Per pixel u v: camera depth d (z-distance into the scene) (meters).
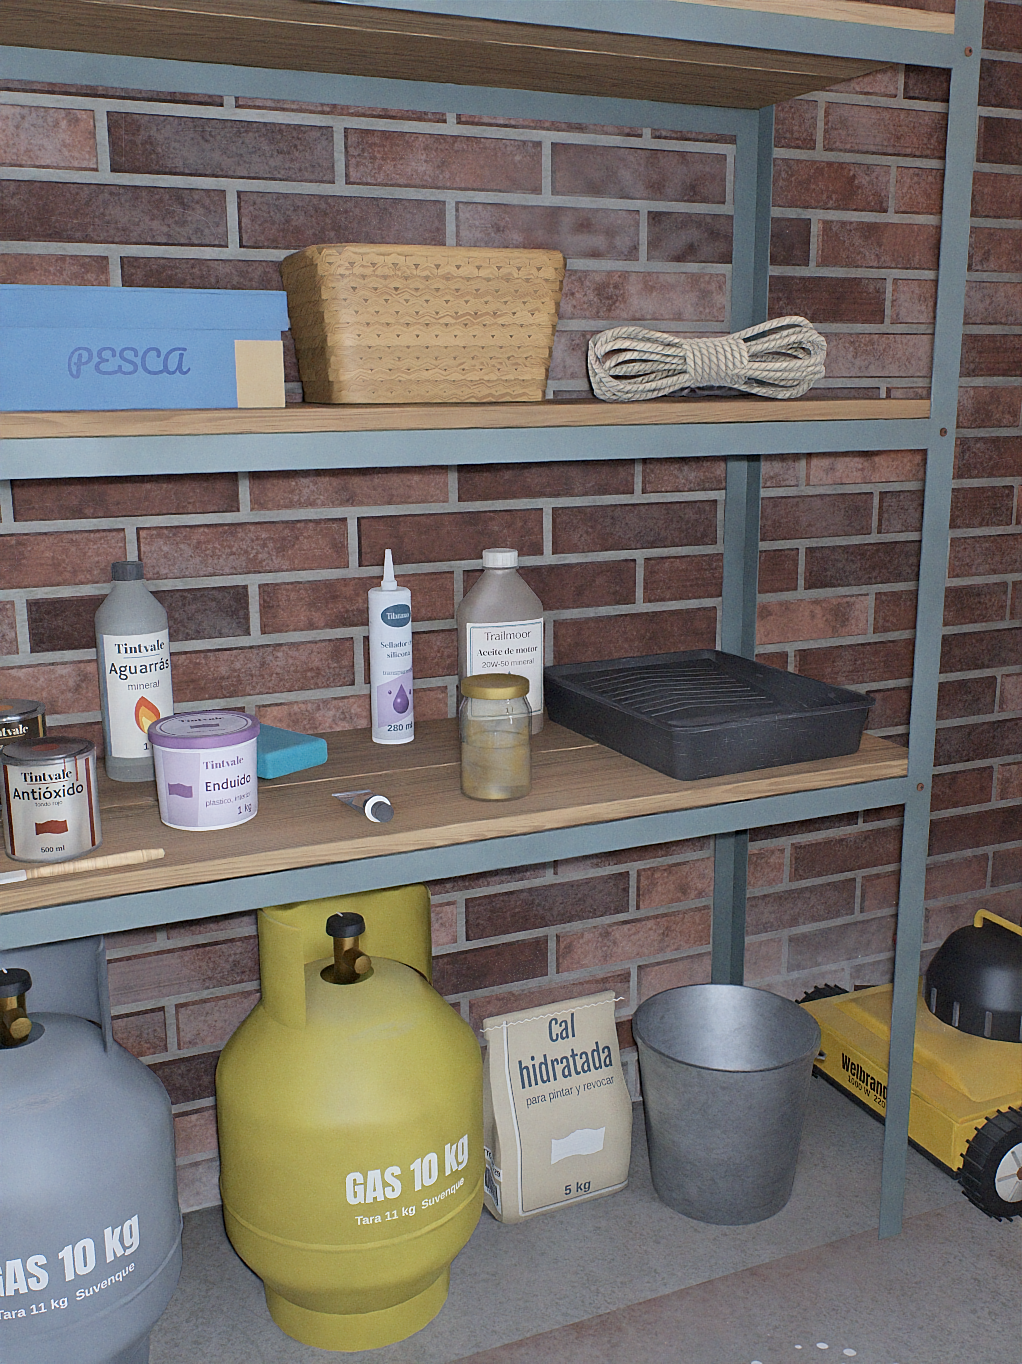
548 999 1.839
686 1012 1.800
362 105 1.492
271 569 1.562
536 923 1.807
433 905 1.743
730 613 1.825
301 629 1.591
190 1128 1.664
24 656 1.477
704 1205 1.652
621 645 1.772
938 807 2.057
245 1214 1.408
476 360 1.311
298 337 1.373
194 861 1.188
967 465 1.945
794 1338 1.461
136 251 1.439
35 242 1.397
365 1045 1.378
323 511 1.580
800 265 1.771
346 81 1.479
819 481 1.846
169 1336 1.470
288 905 1.504
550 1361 1.429
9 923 1.126
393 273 1.253
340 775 1.444
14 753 1.185
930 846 2.071
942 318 1.386
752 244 1.724
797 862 1.967
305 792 1.385
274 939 1.381
